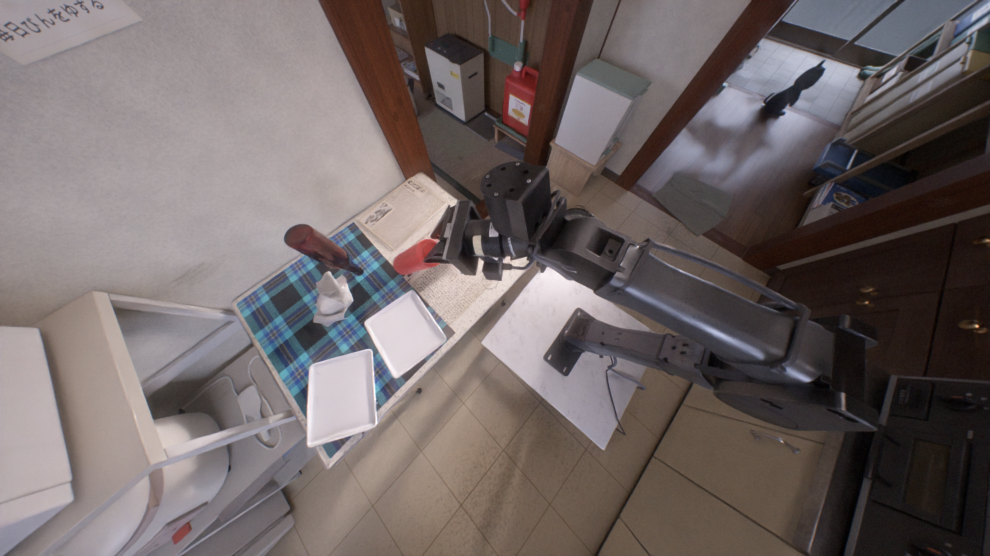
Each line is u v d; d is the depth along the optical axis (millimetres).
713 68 981
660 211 1594
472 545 940
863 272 951
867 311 834
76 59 292
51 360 387
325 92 496
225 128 425
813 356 169
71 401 362
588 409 525
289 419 564
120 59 312
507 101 1589
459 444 1076
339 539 952
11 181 314
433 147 1878
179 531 563
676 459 893
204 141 417
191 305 586
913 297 761
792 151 1809
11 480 279
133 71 325
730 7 854
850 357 167
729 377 234
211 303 619
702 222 1547
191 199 455
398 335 599
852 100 2061
